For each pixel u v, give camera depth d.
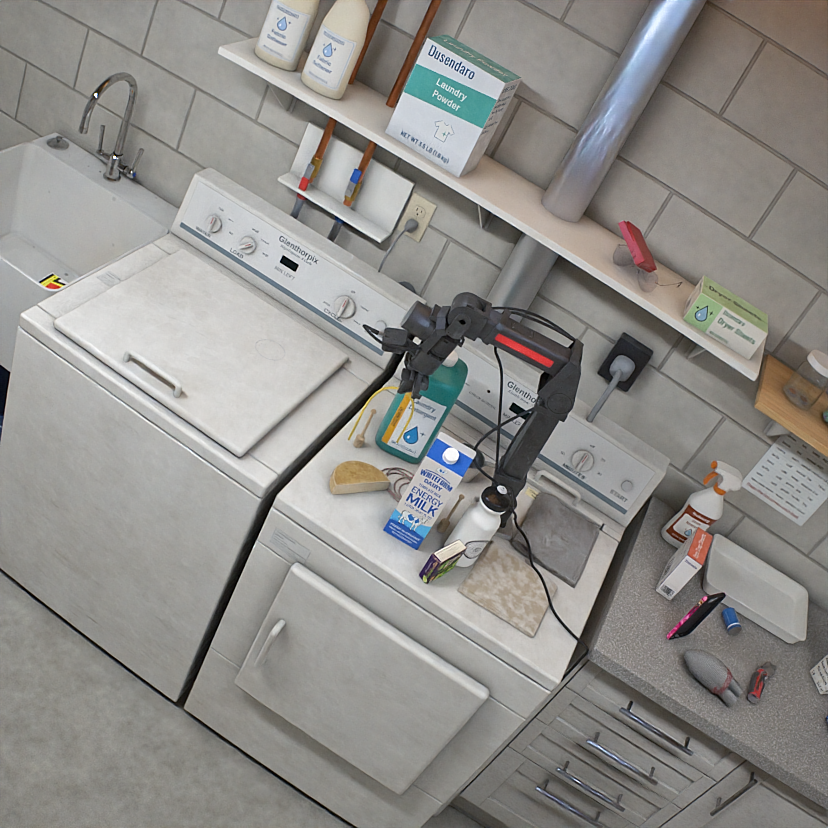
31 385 2.072
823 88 1.815
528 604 1.955
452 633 1.891
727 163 1.978
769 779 1.987
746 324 1.929
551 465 2.291
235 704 2.323
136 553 2.193
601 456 2.245
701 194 2.036
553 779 2.263
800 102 1.850
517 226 2.003
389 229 2.385
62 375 2.010
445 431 2.280
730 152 1.964
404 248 2.407
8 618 2.436
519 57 2.054
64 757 2.221
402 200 2.332
